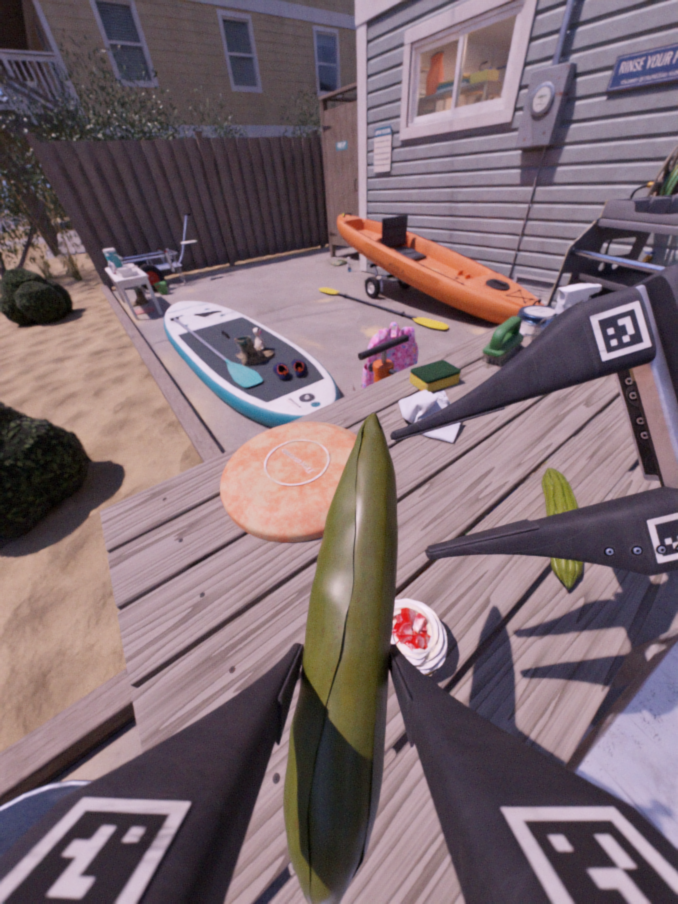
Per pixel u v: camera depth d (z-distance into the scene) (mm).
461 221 3338
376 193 4034
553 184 2606
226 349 2504
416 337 2827
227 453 545
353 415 608
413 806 227
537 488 444
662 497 119
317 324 3236
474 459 496
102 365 2802
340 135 4561
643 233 1416
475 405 125
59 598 1179
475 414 127
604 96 2159
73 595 1185
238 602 349
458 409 127
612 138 2223
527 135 2507
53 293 3790
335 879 84
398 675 98
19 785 745
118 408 2214
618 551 120
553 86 2253
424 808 226
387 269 3340
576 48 2156
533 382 121
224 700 282
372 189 4073
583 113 2270
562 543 123
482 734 65
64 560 1303
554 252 2803
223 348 2523
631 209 1202
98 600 1165
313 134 5616
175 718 274
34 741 796
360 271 4927
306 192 6085
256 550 397
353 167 4638
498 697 272
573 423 548
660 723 347
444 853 210
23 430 1363
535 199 2738
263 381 2059
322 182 6200
